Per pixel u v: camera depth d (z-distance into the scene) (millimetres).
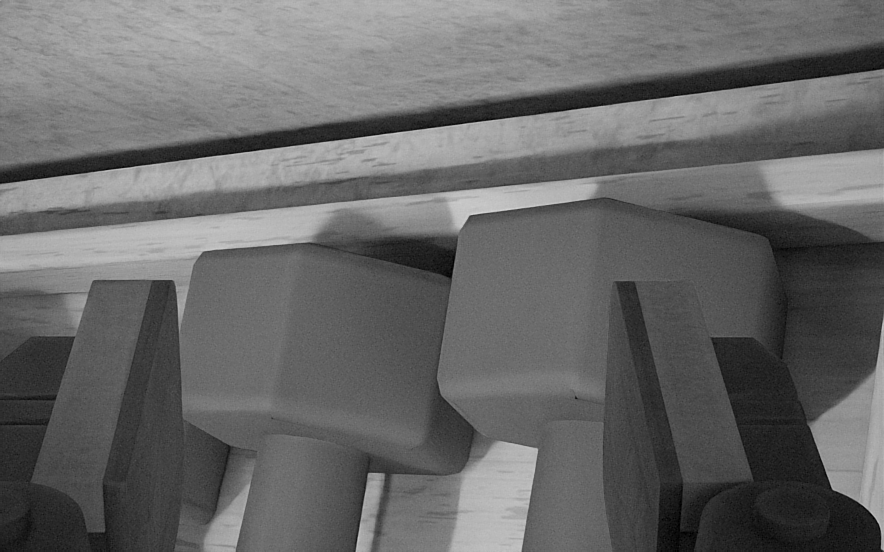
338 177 611
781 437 164
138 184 680
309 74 644
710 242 430
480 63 607
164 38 635
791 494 143
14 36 659
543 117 558
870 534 141
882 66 554
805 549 140
